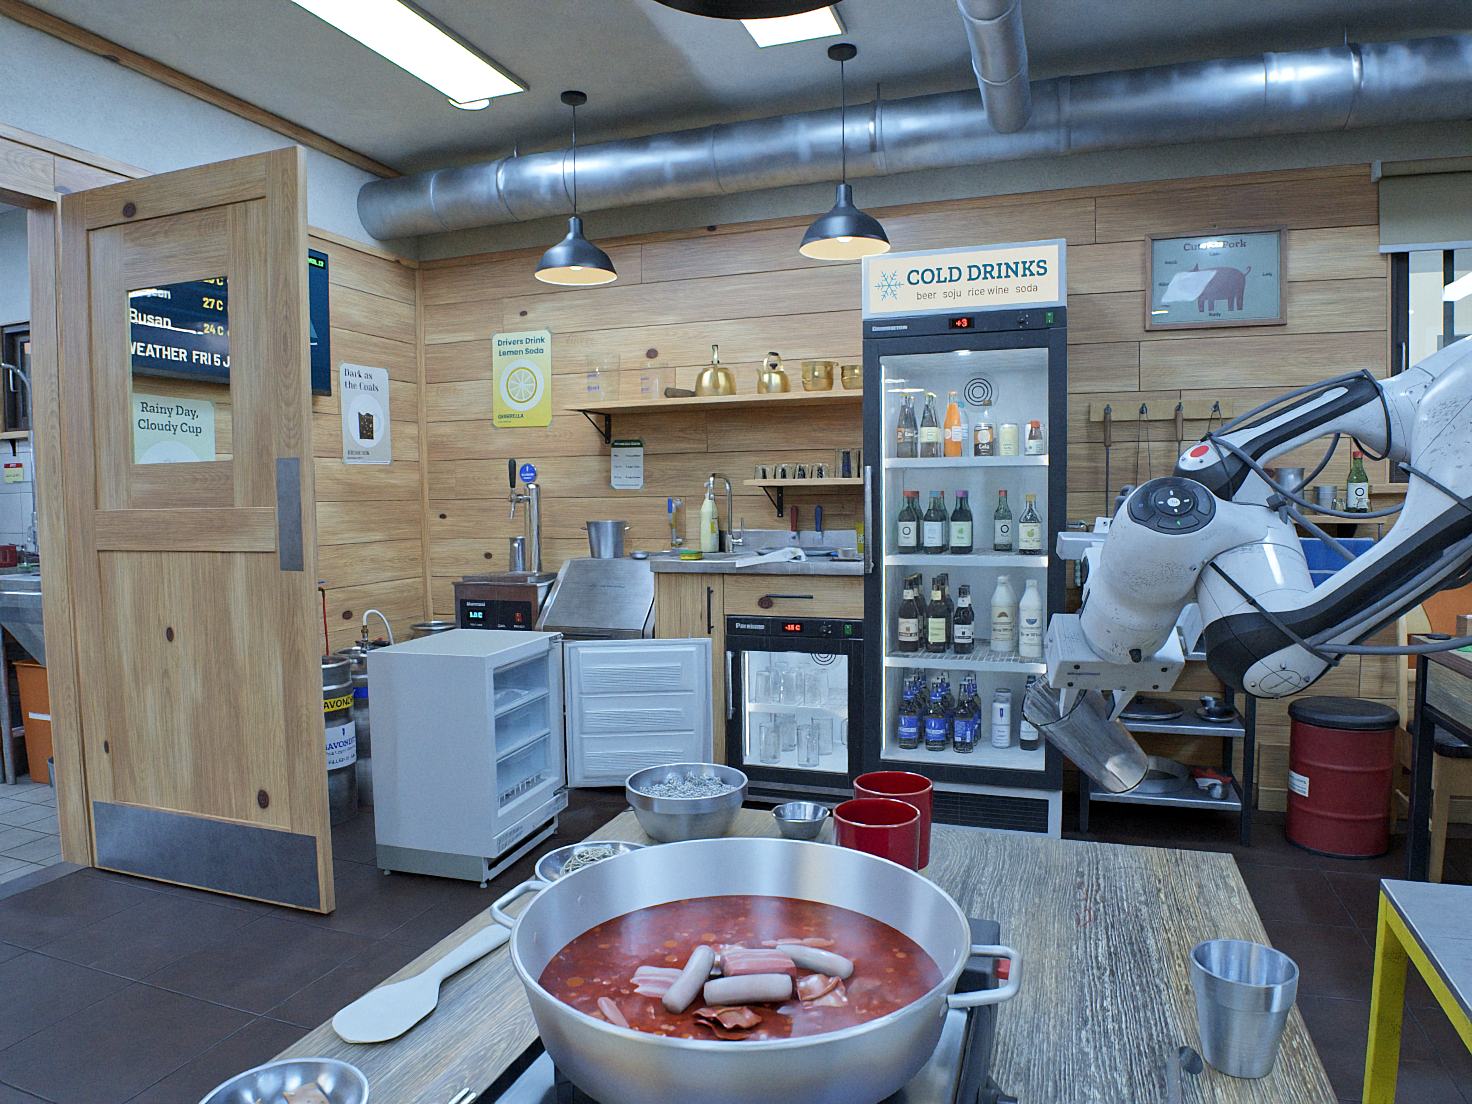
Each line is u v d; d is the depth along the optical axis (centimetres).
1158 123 294.4
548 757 309.3
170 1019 199.5
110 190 261.4
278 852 255.7
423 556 440.9
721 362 388.0
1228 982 63.1
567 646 307.8
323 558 381.3
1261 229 316.6
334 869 286.0
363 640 352.6
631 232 398.1
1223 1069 64.6
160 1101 170.7
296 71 311.1
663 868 67.3
